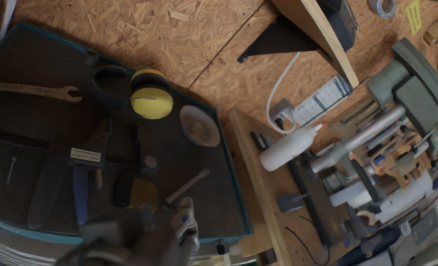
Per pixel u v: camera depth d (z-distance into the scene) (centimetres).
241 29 53.9
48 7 35.9
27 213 20.7
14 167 22.2
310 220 66.2
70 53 41.3
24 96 28.3
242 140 69.1
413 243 204.5
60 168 25.4
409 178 146.2
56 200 24.6
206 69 62.3
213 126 61.1
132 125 42.8
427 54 71.0
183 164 46.7
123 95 46.1
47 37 38.2
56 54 38.1
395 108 61.1
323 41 32.9
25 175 23.0
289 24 49.6
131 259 10.5
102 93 37.4
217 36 54.2
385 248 241.7
